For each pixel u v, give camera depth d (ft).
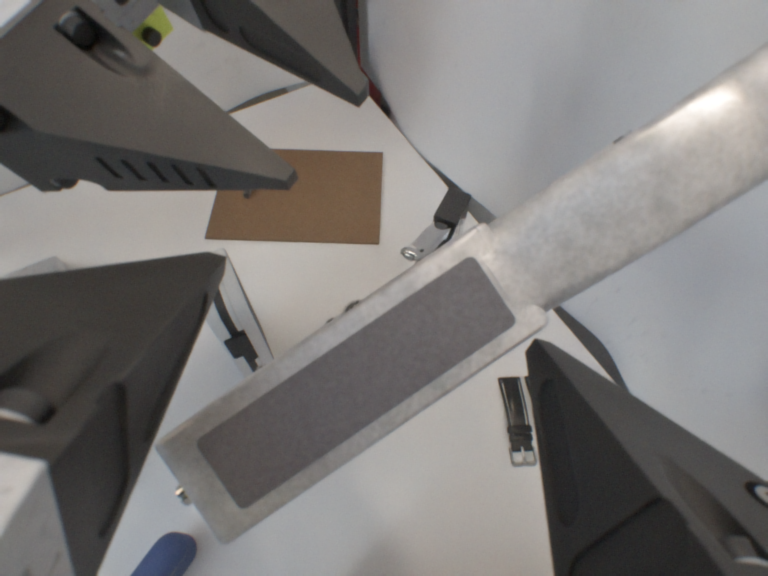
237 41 0.479
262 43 0.457
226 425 0.296
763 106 0.270
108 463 0.203
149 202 1.746
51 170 0.411
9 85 0.352
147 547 1.203
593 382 0.328
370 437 0.300
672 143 0.277
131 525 1.227
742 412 1.120
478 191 1.738
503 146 1.506
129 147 0.372
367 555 1.203
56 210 1.720
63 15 0.365
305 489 0.300
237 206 1.731
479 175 1.680
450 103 1.585
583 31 1.068
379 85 2.047
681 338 1.175
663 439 0.279
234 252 1.645
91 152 0.378
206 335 1.491
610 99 1.052
